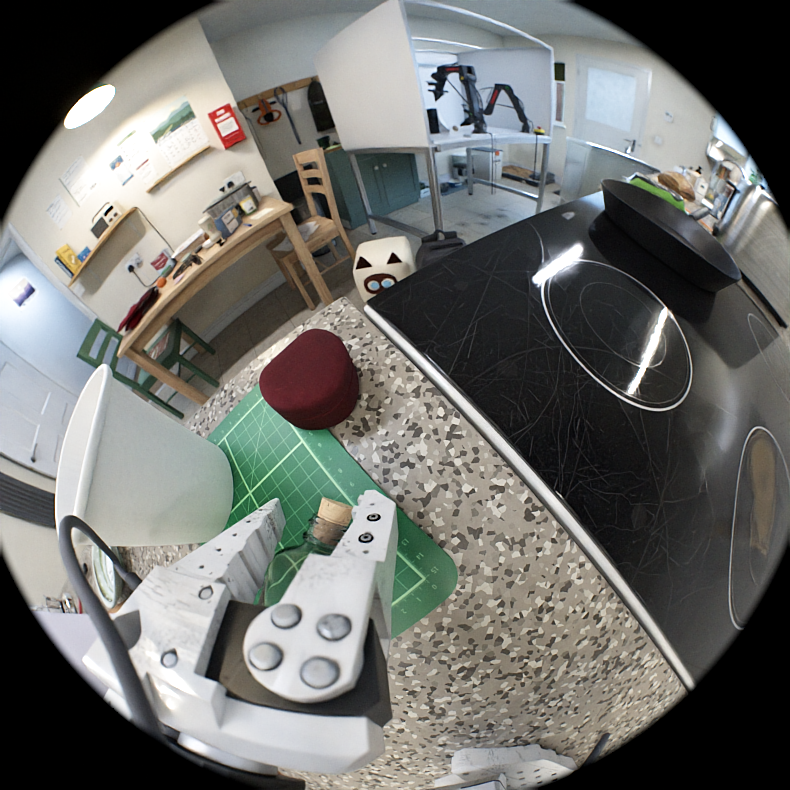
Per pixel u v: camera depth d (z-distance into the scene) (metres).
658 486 0.079
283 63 0.638
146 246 0.909
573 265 0.166
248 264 1.557
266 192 1.234
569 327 0.139
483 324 0.152
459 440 0.122
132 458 0.062
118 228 0.671
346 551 0.061
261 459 0.135
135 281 0.990
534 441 0.112
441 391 0.152
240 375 0.176
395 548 0.081
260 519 0.079
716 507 0.051
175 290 0.789
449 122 1.364
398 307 0.174
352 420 0.139
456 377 0.139
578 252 0.174
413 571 0.093
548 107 0.778
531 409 0.121
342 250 1.910
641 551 0.066
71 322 1.043
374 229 1.908
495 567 0.088
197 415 0.168
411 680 0.063
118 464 0.054
